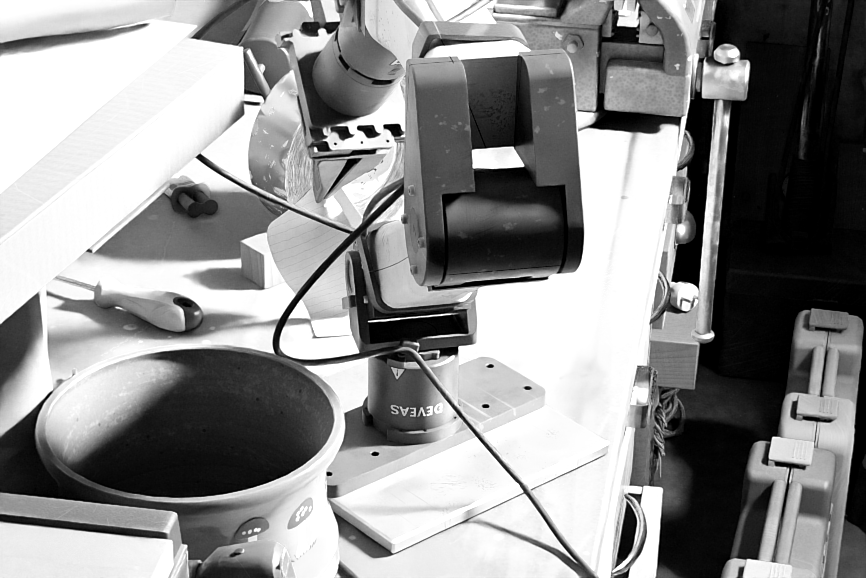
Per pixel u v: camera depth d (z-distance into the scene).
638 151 1.976
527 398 1.547
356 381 1.583
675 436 3.201
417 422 1.487
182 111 1.230
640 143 1.991
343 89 1.510
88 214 1.146
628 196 1.892
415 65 1.196
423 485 1.464
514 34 1.241
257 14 2.125
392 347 1.456
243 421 1.352
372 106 1.530
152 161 1.206
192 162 1.939
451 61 1.201
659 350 2.776
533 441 1.515
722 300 3.583
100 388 1.322
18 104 1.208
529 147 1.212
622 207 1.872
